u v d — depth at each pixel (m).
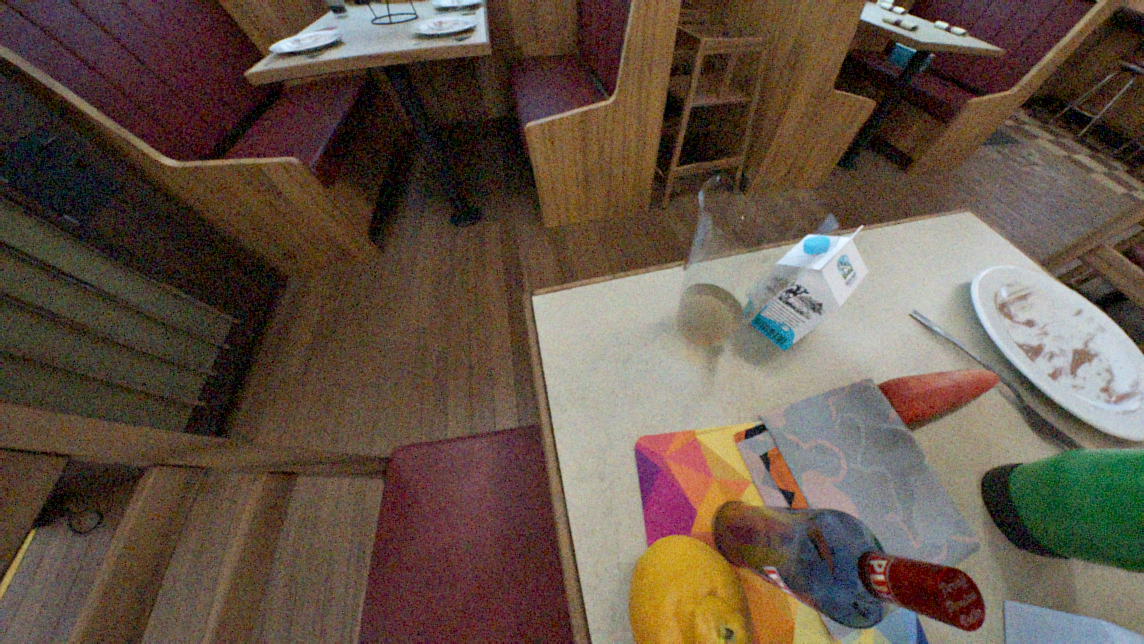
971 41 1.314
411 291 1.247
